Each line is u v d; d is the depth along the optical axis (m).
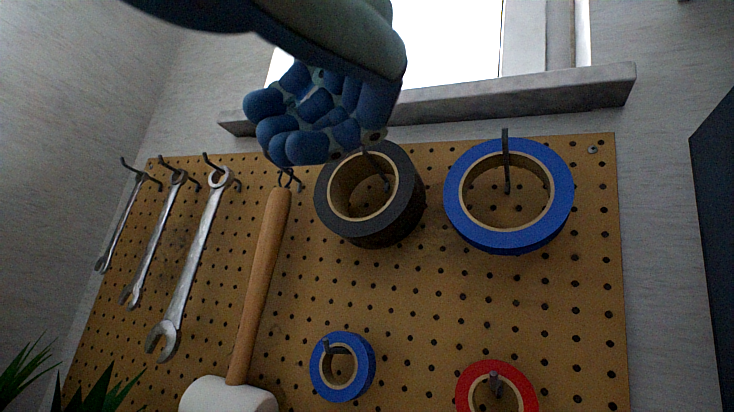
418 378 0.345
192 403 0.360
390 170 0.397
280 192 0.431
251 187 0.518
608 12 0.419
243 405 0.343
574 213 0.340
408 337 0.361
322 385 0.323
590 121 0.385
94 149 0.629
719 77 0.351
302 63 0.155
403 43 0.100
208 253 0.507
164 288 0.518
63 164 0.588
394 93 0.115
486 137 0.425
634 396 0.296
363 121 0.127
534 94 0.377
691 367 0.288
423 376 0.344
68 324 0.599
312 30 0.074
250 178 0.525
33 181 0.552
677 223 0.324
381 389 0.354
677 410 0.283
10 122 0.526
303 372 0.392
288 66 0.678
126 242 0.587
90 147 0.623
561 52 0.554
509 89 0.380
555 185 0.300
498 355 0.325
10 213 0.528
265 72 0.630
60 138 0.583
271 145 0.139
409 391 0.344
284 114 0.156
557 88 0.362
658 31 0.389
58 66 0.578
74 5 0.597
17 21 0.531
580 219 0.336
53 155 0.575
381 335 0.373
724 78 0.349
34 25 0.549
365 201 0.435
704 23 0.373
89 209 0.624
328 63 0.086
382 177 0.413
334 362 0.382
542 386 0.305
